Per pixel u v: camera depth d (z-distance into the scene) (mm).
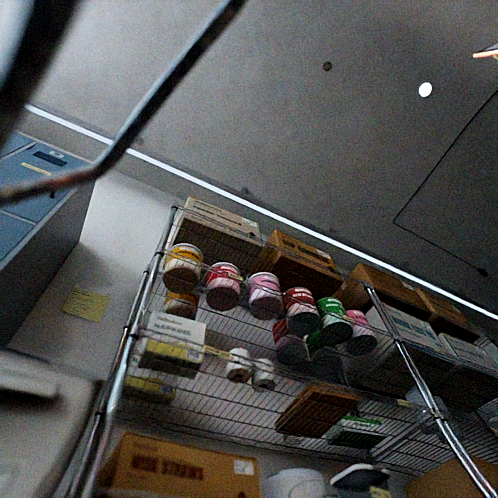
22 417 504
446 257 3203
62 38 301
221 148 2507
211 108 2349
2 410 502
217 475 750
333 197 2783
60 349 1209
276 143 2510
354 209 2856
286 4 2019
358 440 1338
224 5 490
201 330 1109
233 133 2452
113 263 1727
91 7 1977
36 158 1318
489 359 2015
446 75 2293
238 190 2699
